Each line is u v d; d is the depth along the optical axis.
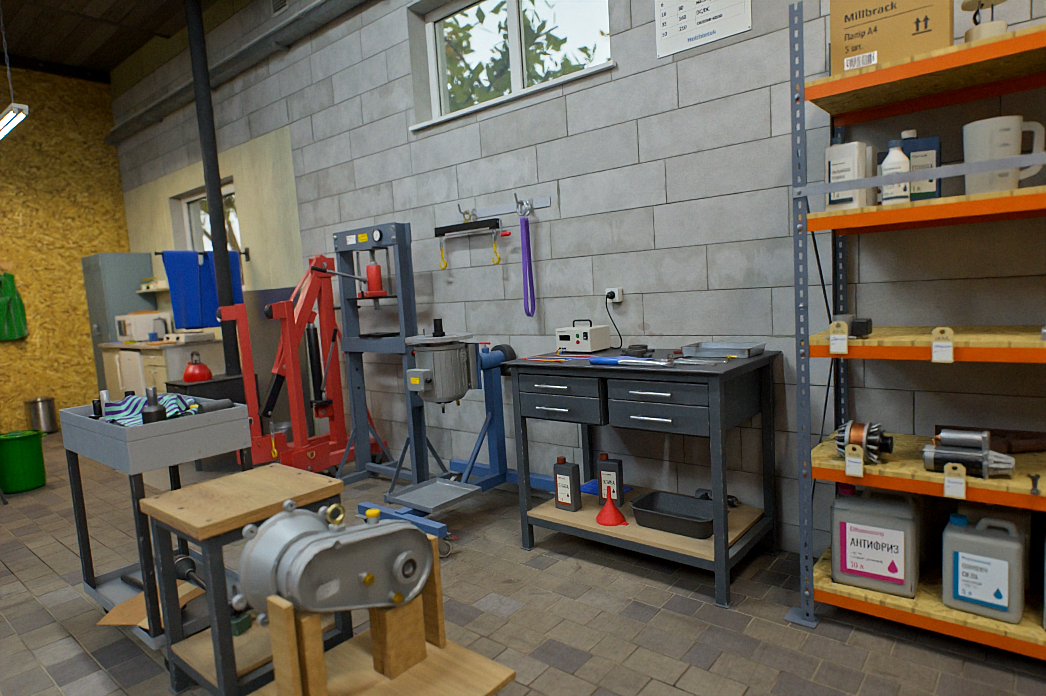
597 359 2.479
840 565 2.055
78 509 2.365
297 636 1.540
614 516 2.593
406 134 3.882
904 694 1.727
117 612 2.132
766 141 2.511
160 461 1.959
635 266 2.959
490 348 3.633
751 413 2.503
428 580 1.862
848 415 2.414
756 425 2.673
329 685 1.721
